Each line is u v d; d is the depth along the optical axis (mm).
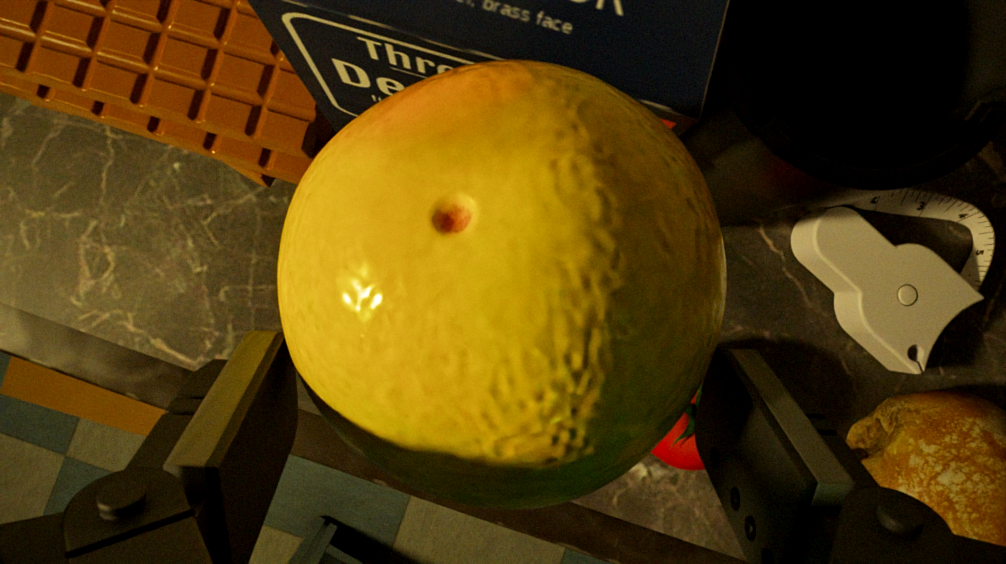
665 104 156
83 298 328
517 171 84
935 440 306
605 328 84
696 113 156
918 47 224
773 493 95
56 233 328
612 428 91
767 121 189
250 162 306
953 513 293
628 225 85
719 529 344
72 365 329
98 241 330
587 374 85
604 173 86
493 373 83
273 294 334
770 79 314
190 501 82
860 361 353
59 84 296
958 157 187
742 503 105
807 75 289
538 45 154
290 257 96
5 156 328
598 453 94
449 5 153
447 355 83
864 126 252
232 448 87
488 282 81
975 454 298
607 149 88
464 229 84
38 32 296
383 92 203
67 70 293
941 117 204
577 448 91
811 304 353
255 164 306
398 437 91
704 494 345
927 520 80
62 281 328
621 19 156
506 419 85
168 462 82
